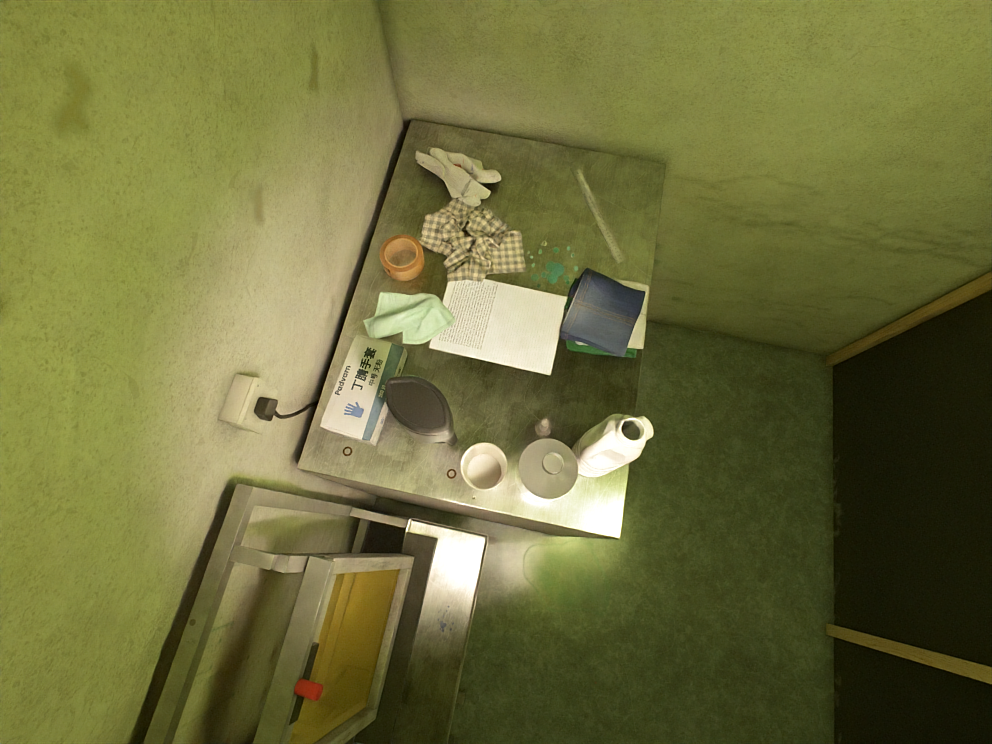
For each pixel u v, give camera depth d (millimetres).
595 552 2055
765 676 1920
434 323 1228
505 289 1274
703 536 2078
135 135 583
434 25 1190
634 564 2042
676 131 1330
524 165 1395
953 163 1247
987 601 1403
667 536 2077
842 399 2198
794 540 2075
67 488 587
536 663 1928
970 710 1389
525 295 1269
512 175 1384
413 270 1248
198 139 684
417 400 885
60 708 643
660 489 2136
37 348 517
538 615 1981
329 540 1606
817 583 2024
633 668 1925
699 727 1866
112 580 689
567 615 1981
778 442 2202
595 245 1317
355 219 1289
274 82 829
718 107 1237
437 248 1309
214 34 674
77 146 516
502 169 1390
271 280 943
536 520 1100
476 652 1939
